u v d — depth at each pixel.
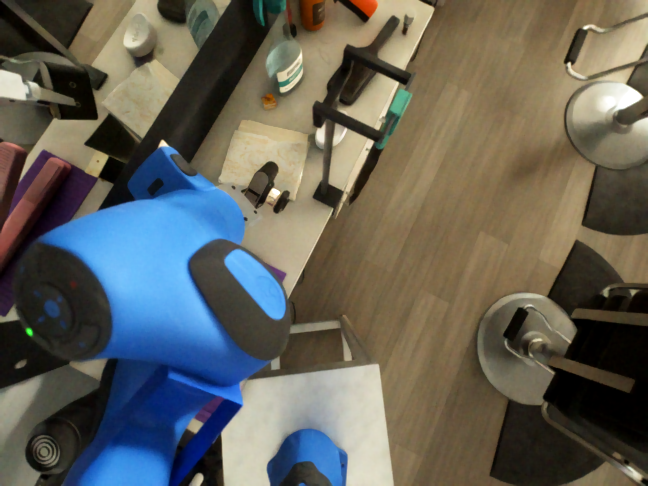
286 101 0.588
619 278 1.433
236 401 0.197
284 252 0.545
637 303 0.791
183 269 0.177
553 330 1.174
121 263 0.144
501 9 1.634
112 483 0.166
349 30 0.615
